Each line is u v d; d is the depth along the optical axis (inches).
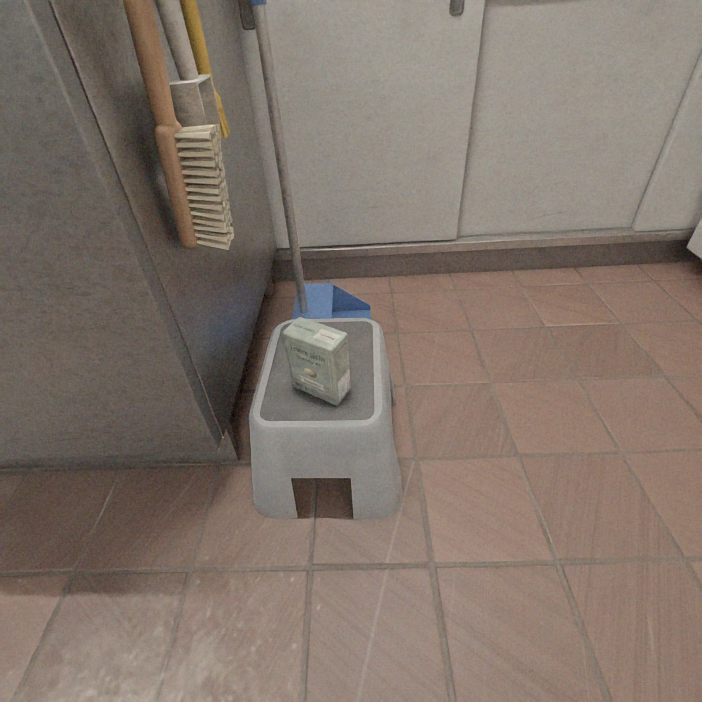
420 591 26.26
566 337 44.16
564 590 25.85
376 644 24.24
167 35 20.27
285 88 41.74
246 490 32.38
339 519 30.14
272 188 48.12
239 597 26.55
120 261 19.38
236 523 30.36
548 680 22.55
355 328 33.24
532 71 41.60
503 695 22.18
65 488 33.38
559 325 45.77
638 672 22.62
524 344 43.65
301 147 45.28
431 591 26.23
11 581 28.06
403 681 22.88
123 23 18.91
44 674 23.98
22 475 34.56
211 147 19.98
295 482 32.70
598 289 50.60
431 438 35.17
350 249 52.36
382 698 22.37
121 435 27.67
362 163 46.35
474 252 53.32
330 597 26.26
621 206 50.40
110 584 27.58
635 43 40.14
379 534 29.15
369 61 40.30
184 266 24.43
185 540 29.61
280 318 49.61
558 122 44.54
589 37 39.84
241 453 35.03
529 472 32.21
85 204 17.65
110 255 19.18
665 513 29.17
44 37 14.07
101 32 17.19
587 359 41.43
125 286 20.25
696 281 50.71
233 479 33.19
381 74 40.98
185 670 23.77
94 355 23.12
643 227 51.07
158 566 28.32
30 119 15.57
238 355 34.32
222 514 30.96
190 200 22.08
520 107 43.63
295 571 27.58
